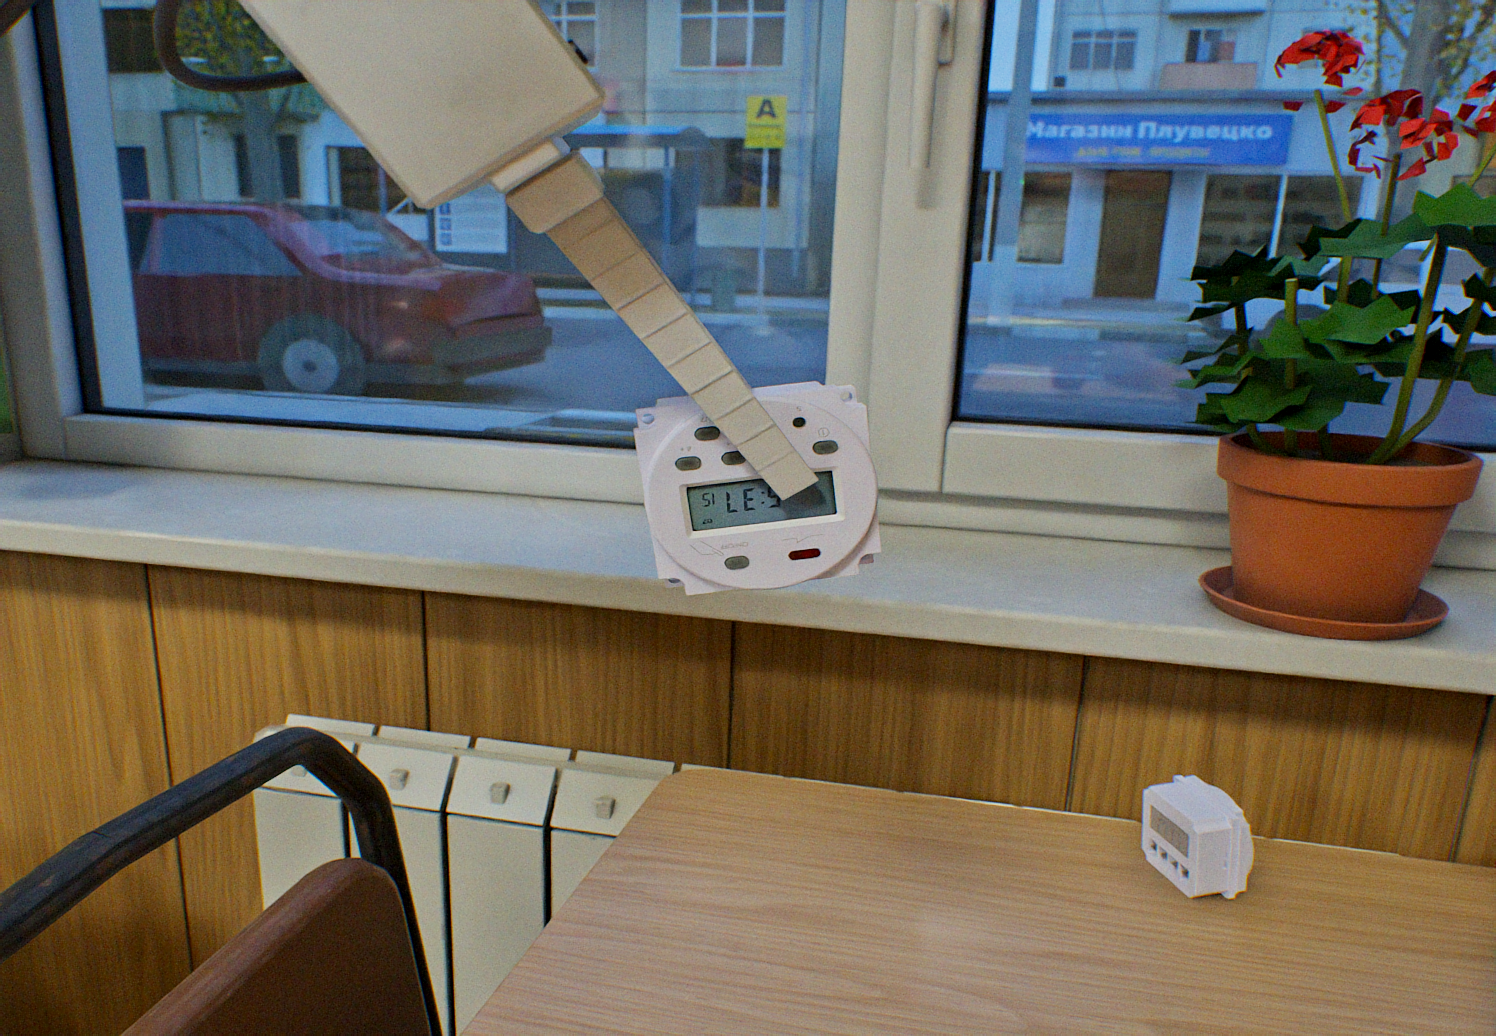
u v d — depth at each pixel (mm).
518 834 919
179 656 1098
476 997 974
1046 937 641
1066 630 799
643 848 723
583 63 236
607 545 948
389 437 1141
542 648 1006
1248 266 804
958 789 953
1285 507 757
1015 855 725
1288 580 774
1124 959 623
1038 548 972
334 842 963
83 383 1229
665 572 336
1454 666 747
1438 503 730
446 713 1047
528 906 936
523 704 1026
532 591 886
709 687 980
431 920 962
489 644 1017
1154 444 948
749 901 668
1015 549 967
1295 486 743
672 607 863
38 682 1147
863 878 695
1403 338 774
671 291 289
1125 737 908
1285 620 765
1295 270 781
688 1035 555
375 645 1045
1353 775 876
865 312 994
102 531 964
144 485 1123
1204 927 654
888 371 981
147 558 960
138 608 1094
